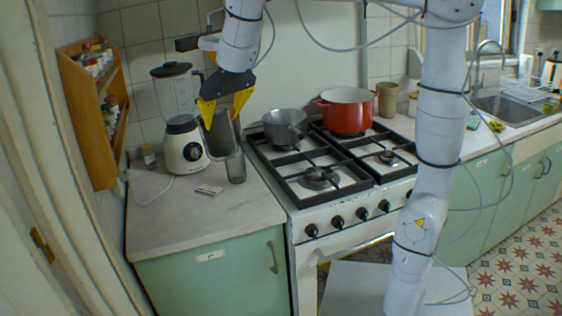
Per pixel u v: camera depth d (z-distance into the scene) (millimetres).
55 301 584
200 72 1099
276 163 1157
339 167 1136
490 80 1897
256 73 1279
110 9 1033
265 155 1258
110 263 652
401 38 1538
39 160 510
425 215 559
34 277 544
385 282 819
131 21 1083
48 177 529
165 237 837
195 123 1138
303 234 943
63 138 523
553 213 1971
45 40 459
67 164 537
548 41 2072
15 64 432
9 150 478
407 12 1490
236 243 911
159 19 1121
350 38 1364
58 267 1339
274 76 1310
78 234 596
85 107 581
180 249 827
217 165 1186
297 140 1228
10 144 475
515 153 1337
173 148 1086
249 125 1353
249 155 1267
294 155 1172
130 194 1040
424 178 602
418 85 511
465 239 1438
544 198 1780
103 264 645
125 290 700
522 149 1357
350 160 1093
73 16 694
